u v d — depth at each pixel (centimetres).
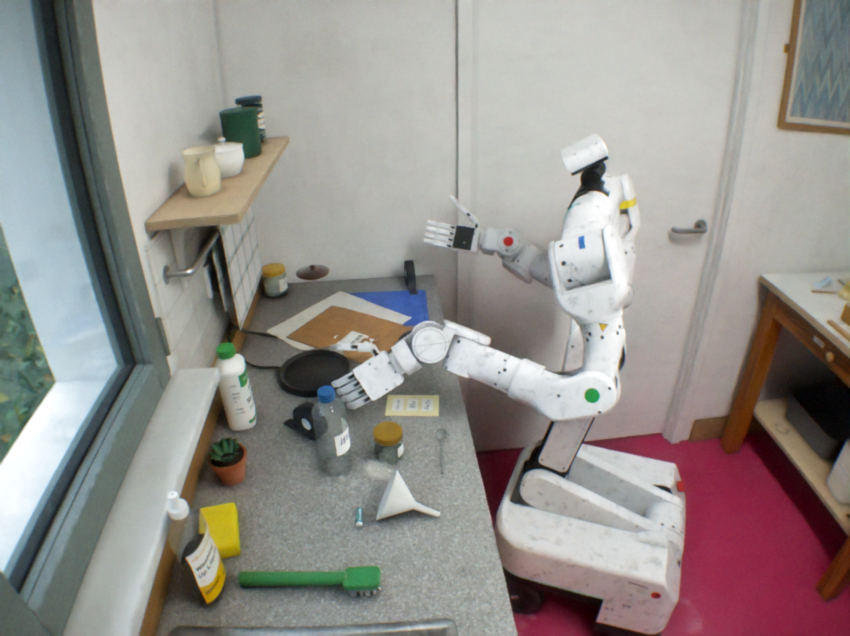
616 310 106.4
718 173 188.5
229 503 101.2
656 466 181.0
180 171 121.3
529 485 165.2
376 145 170.1
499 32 160.9
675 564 154.6
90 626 61.8
